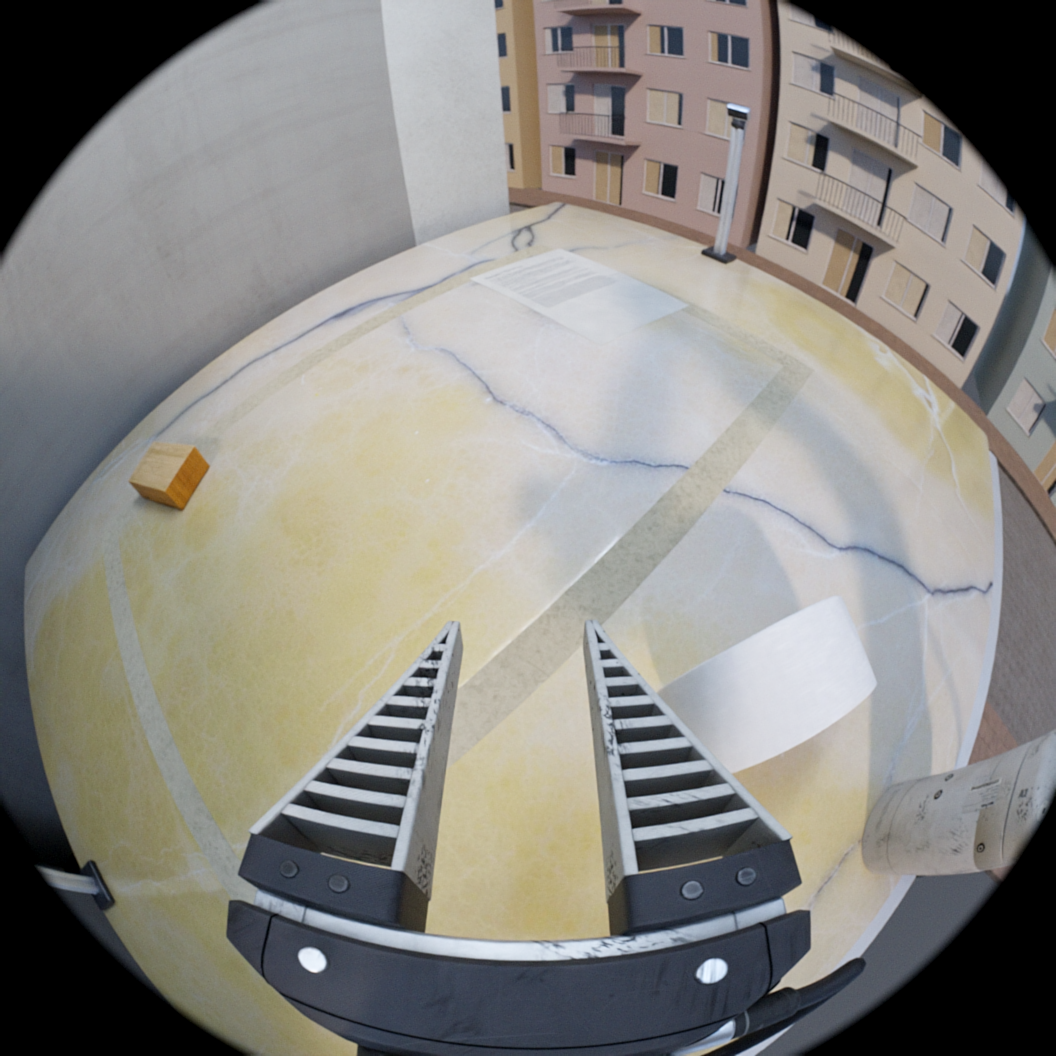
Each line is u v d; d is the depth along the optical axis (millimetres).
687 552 359
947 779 149
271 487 421
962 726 227
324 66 331
